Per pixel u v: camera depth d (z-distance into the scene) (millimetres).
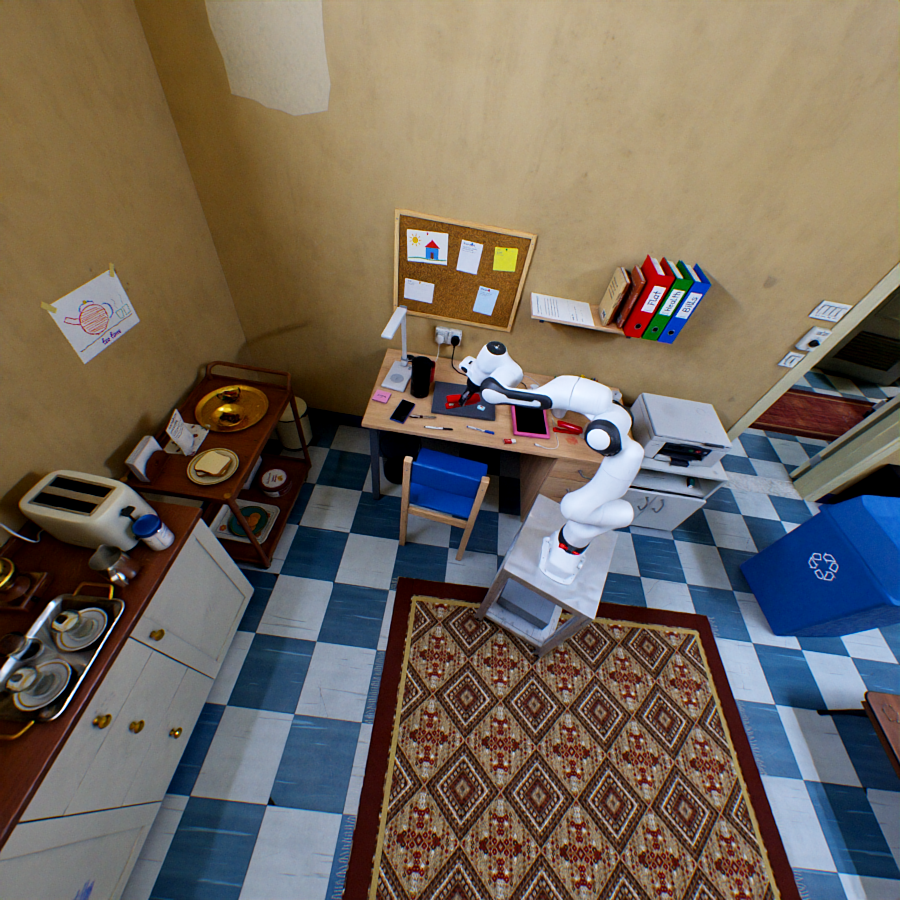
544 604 1920
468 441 1878
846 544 1870
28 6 1014
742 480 3010
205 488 1544
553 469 2013
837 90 1297
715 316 1935
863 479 2710
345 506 2394
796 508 2907
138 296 1505
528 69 1329
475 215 1690
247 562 1981
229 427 1748
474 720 1784
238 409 1805
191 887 1361
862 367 4153
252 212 1768
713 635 2195
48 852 975
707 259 1737
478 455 2805
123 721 1157
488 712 1812
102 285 1347
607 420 1149
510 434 1941
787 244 1661
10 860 876
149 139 1441
